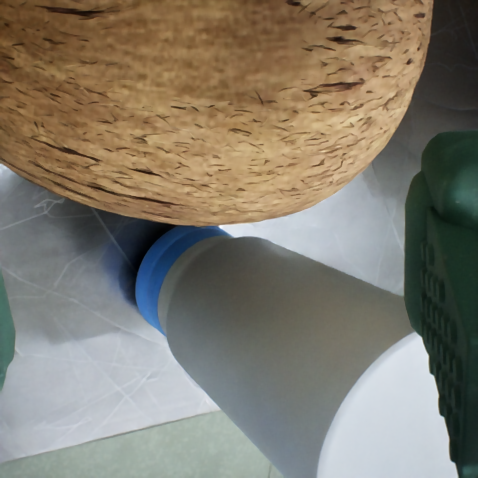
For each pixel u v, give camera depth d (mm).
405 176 394
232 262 303
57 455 1438
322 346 261
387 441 262
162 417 367
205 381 298
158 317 326
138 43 200
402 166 391
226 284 297
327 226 380
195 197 225
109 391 350
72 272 324
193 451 1585
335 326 264
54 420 341
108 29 199
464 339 116
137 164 216
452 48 384
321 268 294
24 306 319
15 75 208
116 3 197
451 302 124
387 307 267
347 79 211
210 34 200
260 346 275
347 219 384
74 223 319
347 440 252
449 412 128
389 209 395
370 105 219
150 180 220
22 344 323
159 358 357
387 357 250
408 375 257
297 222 371
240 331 283
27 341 324
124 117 208
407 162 392
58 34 201
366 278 401
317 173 226
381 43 212
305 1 200
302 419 256
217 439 1605
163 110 206
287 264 296
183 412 372
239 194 226
